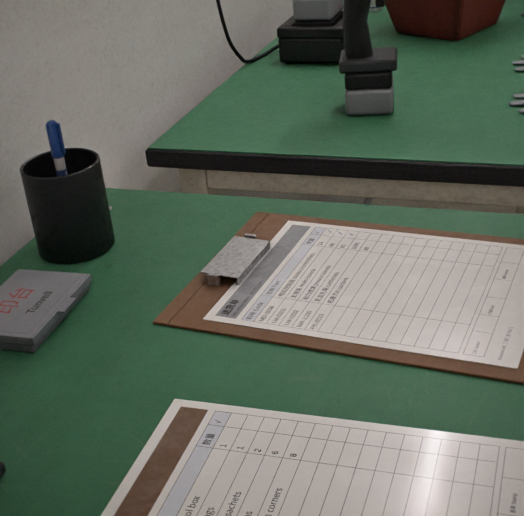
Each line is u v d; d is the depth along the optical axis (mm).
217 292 848
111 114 1200
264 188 1206
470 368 708
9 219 1009
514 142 1105
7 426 703
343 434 656
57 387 742
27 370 768
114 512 608
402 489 602
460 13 1465
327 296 822
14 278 879
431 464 620
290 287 842
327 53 1444
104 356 776
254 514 594
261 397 705
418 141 1137
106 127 1190
